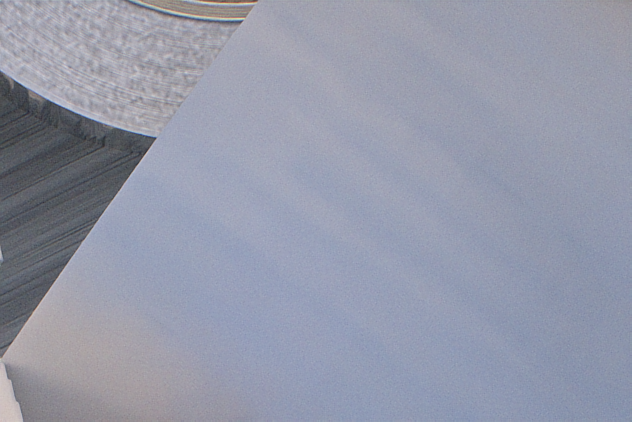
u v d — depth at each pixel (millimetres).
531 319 86
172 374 87
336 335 86
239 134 85
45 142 266
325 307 85
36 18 213
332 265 85
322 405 87
